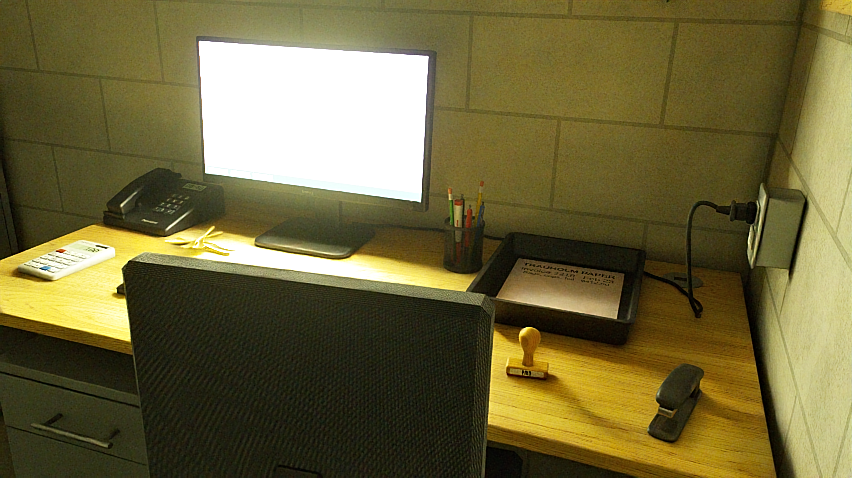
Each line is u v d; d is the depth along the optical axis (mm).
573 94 1432
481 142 1534
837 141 851
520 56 1445
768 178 1352
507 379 1021
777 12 1265
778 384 980
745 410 964
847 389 668
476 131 1530
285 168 1485
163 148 1845
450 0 1459
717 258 1437
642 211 1460
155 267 764
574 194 1498
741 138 1350
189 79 1748
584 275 1379
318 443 779
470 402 712
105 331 1131
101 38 1801
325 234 1546
